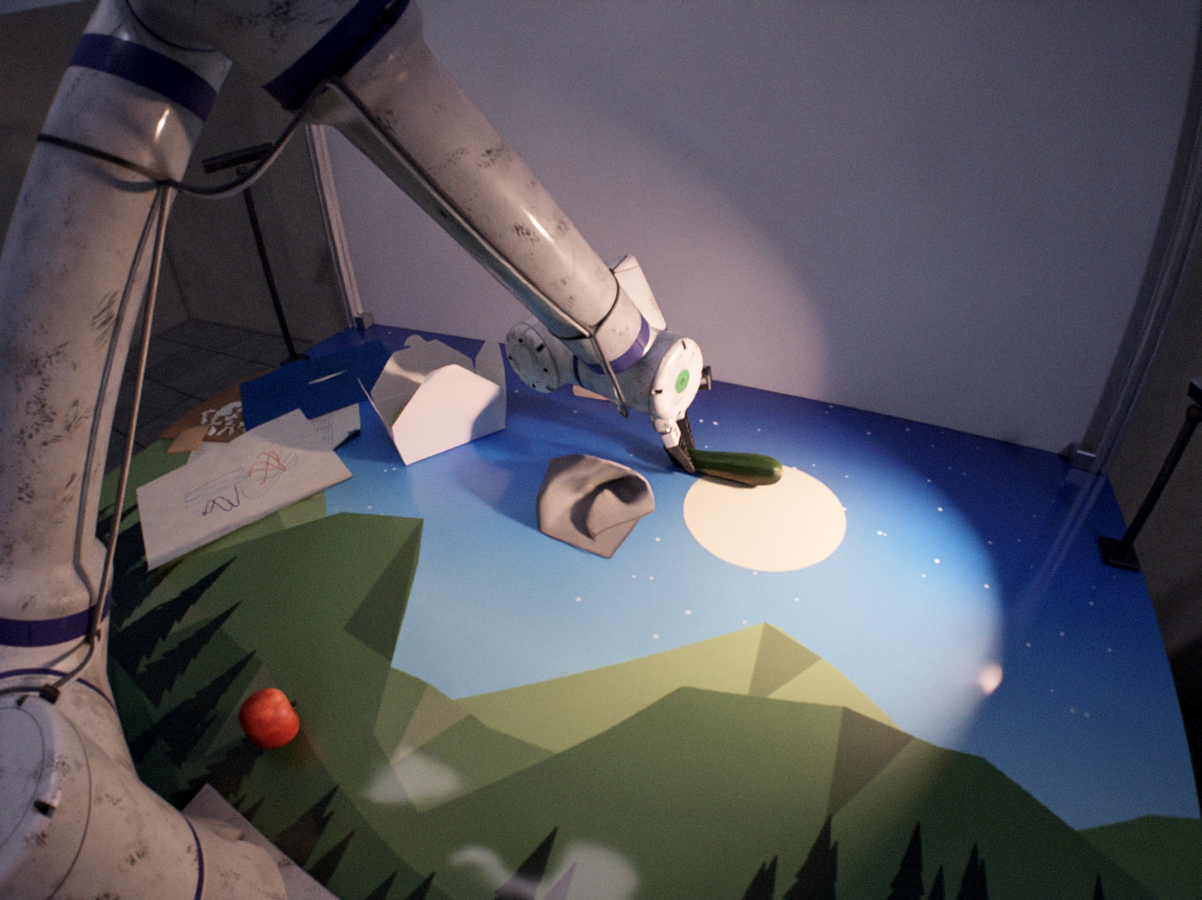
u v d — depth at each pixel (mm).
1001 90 681
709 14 809
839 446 982
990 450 949
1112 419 813
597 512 846
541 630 688
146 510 894
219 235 3250
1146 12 509
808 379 1100
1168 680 519
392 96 316
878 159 827
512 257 456
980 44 659
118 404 2861
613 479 908
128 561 782
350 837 465
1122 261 714
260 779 507
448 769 534
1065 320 809
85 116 260
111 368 342
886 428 1023
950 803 463
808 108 832
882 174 837
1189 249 621
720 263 1053
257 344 3426
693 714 583
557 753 551
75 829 221
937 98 733
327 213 1370
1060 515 791
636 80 924
